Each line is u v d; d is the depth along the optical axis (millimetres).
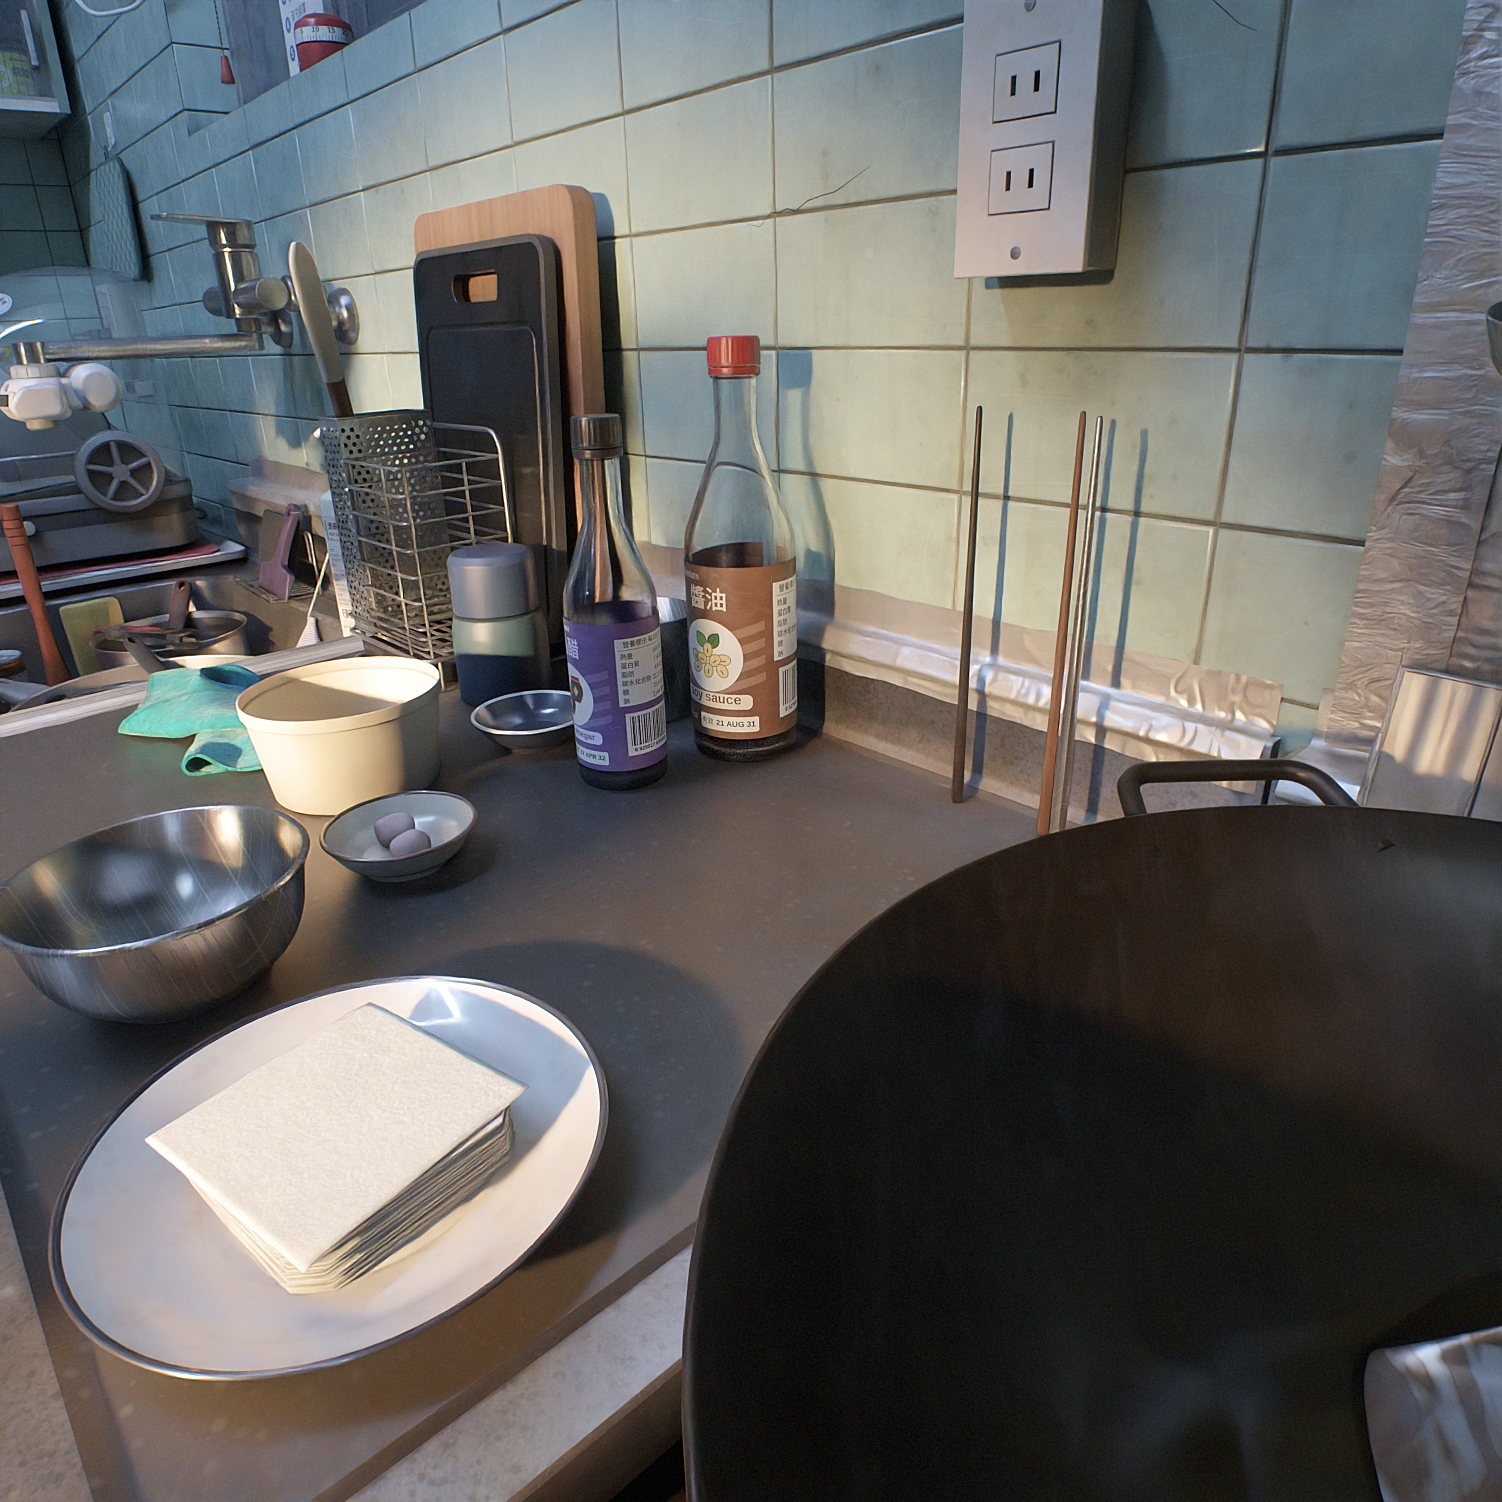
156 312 1662
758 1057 221
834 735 698
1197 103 431
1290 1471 231
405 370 1051
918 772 646
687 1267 305
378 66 920
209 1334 276
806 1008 240
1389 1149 286
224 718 713
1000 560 577
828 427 644
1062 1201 262
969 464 574
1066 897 307
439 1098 340
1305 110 402
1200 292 454
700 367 716
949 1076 265
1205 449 474
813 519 677
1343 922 316
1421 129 376
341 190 1044
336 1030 375
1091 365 503
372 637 907
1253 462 459
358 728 585
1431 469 405
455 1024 404
